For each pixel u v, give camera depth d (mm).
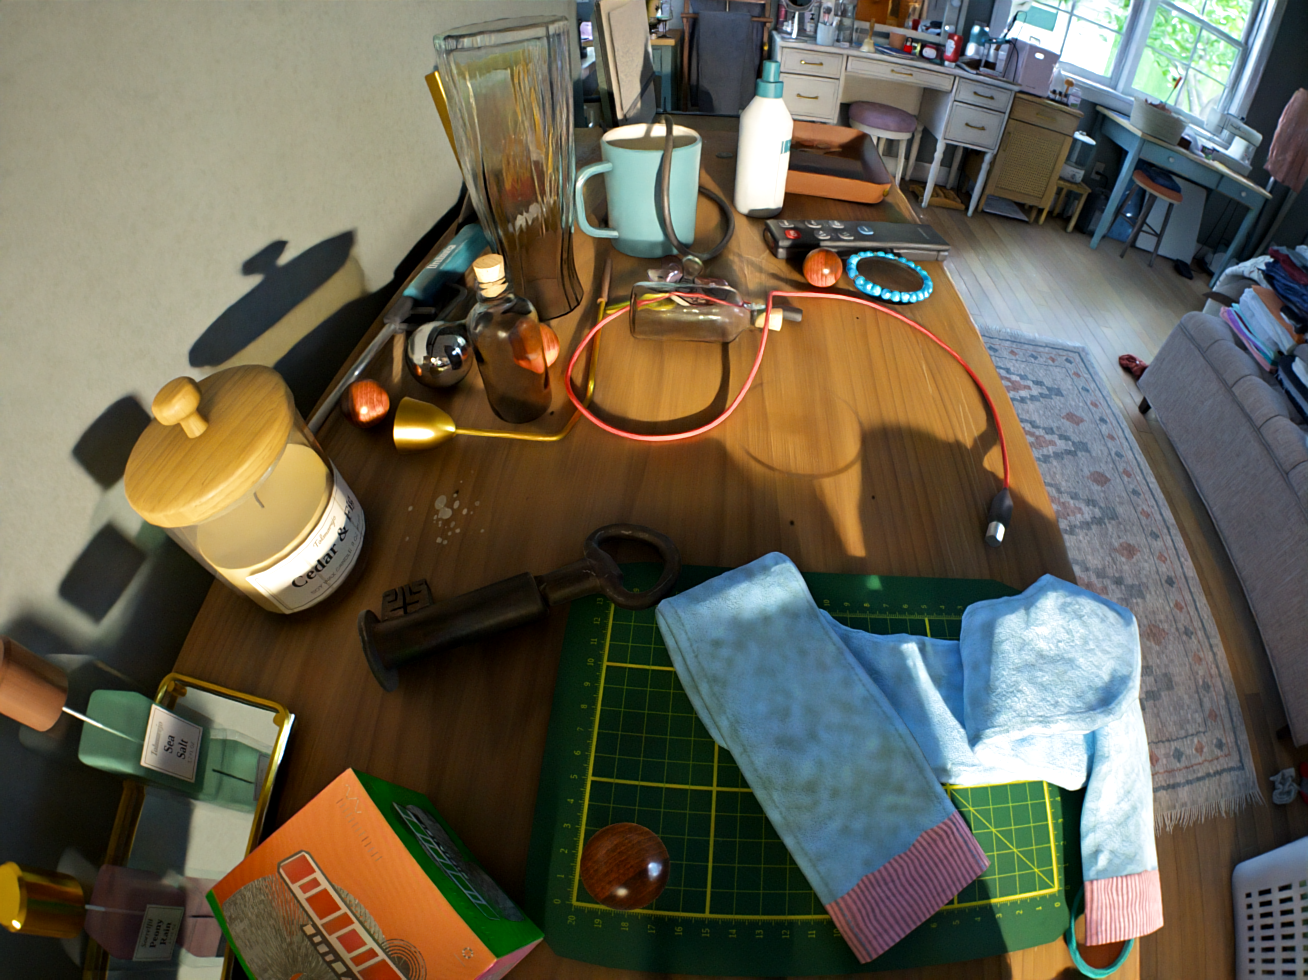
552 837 187
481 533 276
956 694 212
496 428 322
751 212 492
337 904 122
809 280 410
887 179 517
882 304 406
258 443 177
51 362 159
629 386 343
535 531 277
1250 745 862
